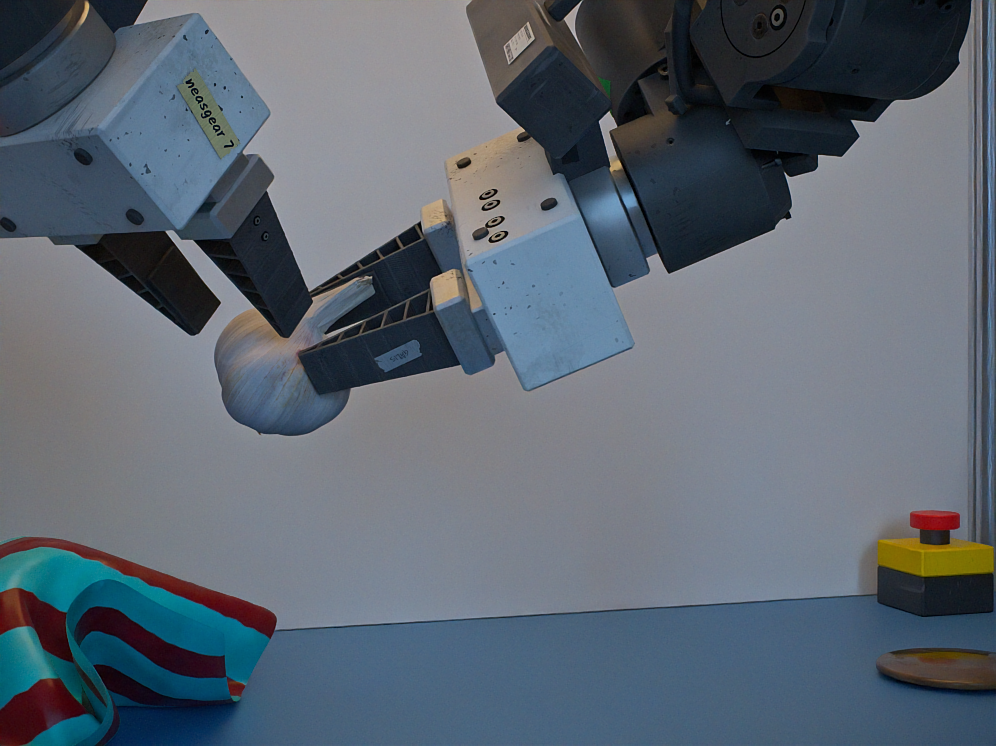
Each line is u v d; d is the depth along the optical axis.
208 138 0.457
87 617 0.780
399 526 1.116
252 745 0.773
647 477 1.175
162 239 0.541
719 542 1.195
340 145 1.098
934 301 1.251
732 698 0.874
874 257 1.233
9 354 1.031
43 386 1.038
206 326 1.071
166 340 1.063
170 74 0.445
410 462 1.118
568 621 1.123
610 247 0.519
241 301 1.079
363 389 1.106
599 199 0.516
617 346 0.508
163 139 0.444
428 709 0.850
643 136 0.518
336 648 1.024
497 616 1.140
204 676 0.783
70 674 0.836
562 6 0.515
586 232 0.487
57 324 1.041
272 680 0.926
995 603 1.193
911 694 0.881
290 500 1.091
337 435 1.101
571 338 0.505
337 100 1.097
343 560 1.104
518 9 0.499
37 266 1.036
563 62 0.448
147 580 0.860
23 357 1.034
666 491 1.180
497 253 0.487
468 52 1.127
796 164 0.515
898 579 1.165
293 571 1.093
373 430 1.109
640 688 0.901
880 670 0.922
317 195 1.094
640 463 1.173
